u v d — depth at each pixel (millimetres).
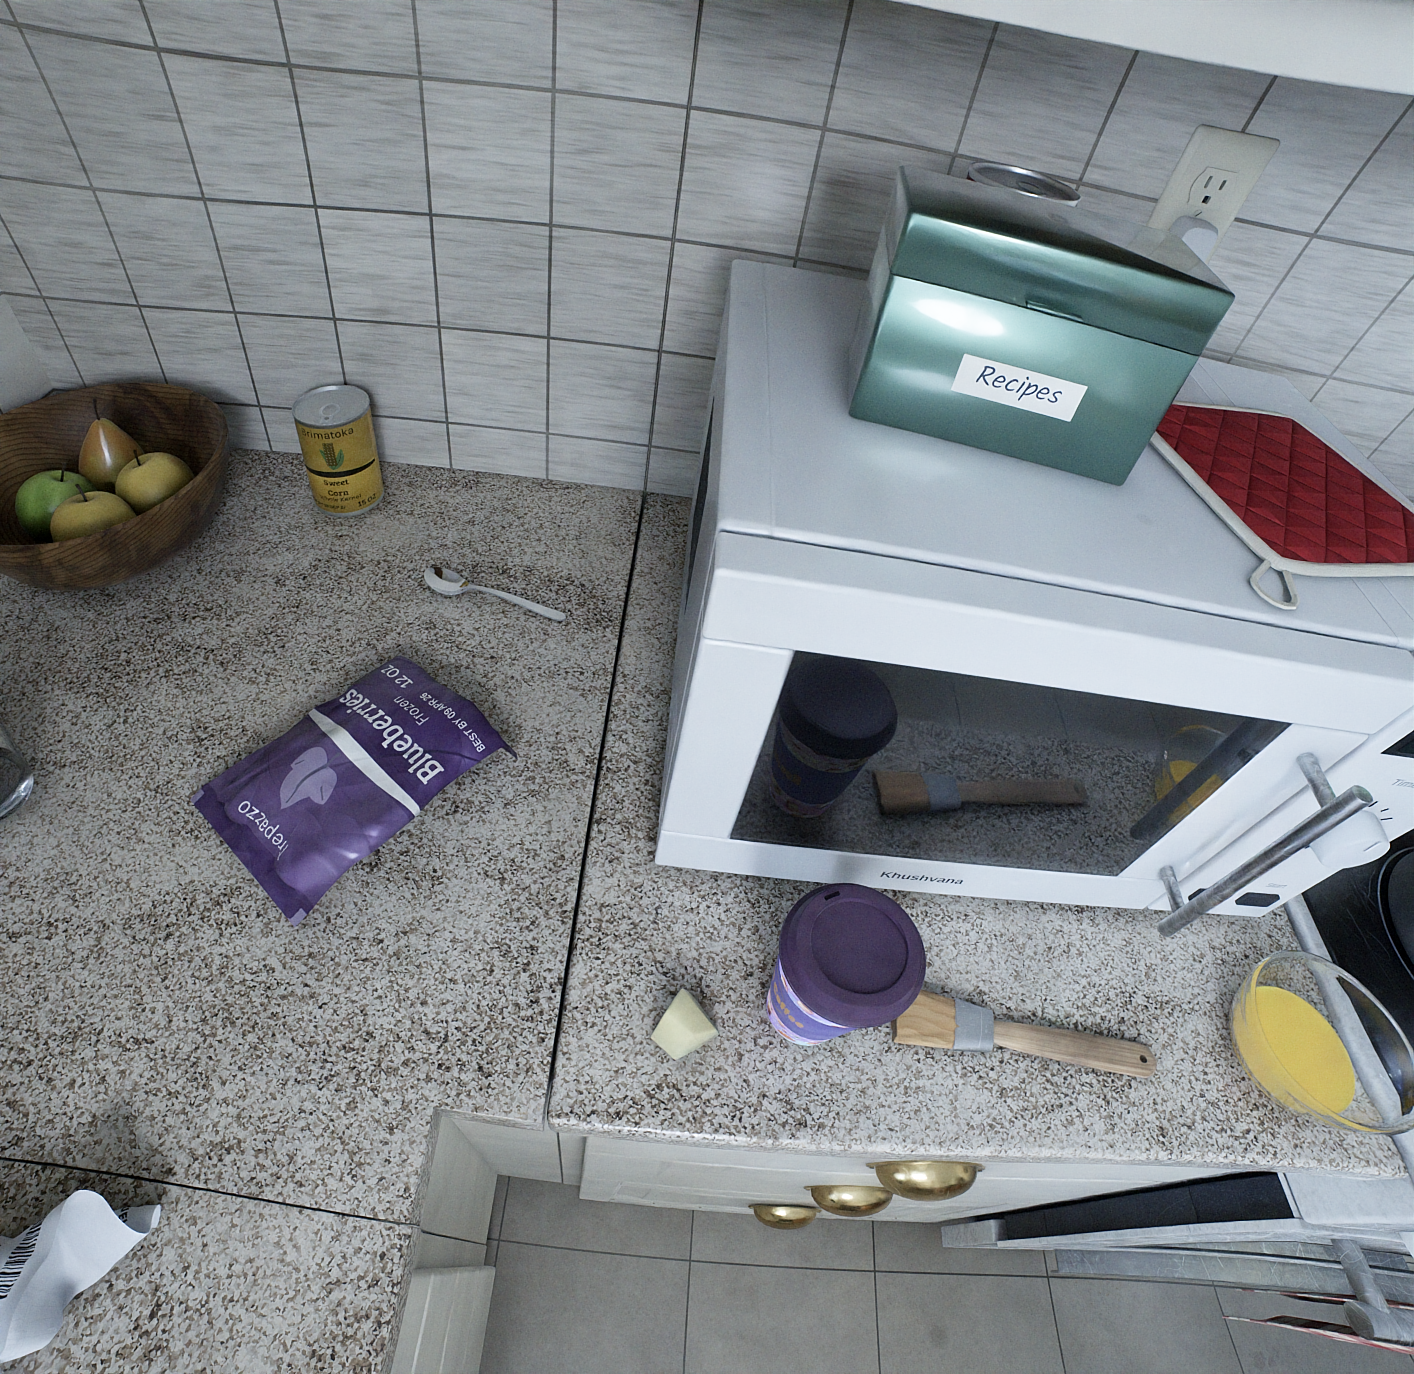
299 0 501
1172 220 563
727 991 498
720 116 547
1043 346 368
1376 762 392
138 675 602
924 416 412
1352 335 619
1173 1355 1069
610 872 545
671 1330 1036
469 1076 444
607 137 564
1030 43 490
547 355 719
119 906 477
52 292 681
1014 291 351
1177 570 372
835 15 489
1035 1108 463
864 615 341
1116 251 344
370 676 599
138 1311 345
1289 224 559
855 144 554
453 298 678
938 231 338
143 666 609
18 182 606
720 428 424
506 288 668
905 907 551
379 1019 458
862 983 394
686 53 515
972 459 412
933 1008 491
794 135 553
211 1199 380
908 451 408
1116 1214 739
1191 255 364
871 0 481
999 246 337
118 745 557
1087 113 519
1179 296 334
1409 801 419
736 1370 1010
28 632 616
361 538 739
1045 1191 697
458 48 520
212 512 677
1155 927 558
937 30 490
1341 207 547
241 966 466
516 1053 457
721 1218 1145
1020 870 511
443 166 587
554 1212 1125
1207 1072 486
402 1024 458
